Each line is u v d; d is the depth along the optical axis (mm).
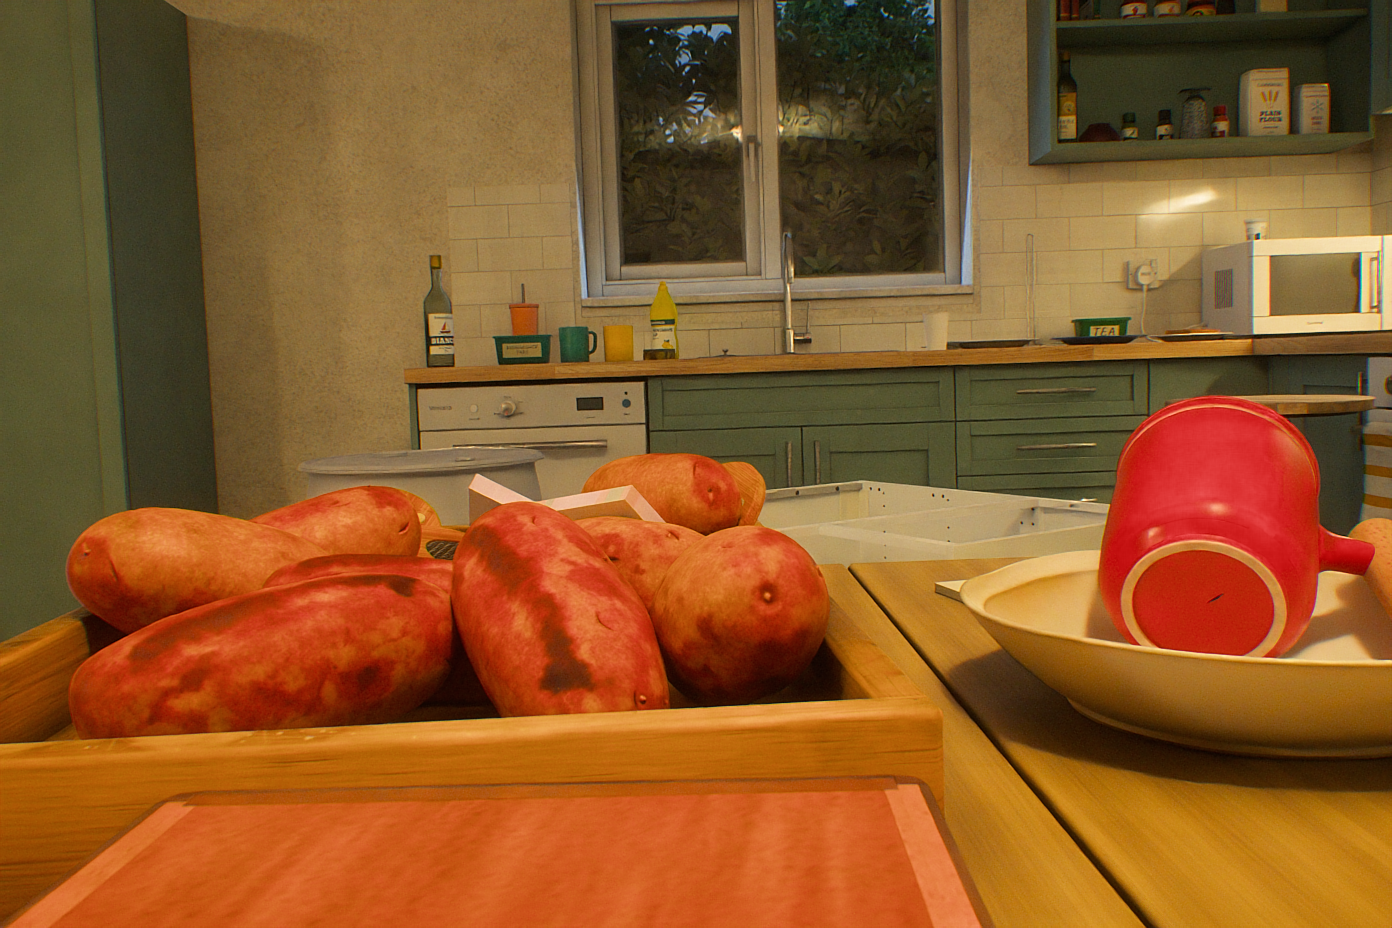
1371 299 3323
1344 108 3555
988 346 3250
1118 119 3676
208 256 3783
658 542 566
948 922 178
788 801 229
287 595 418
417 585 444
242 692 390
